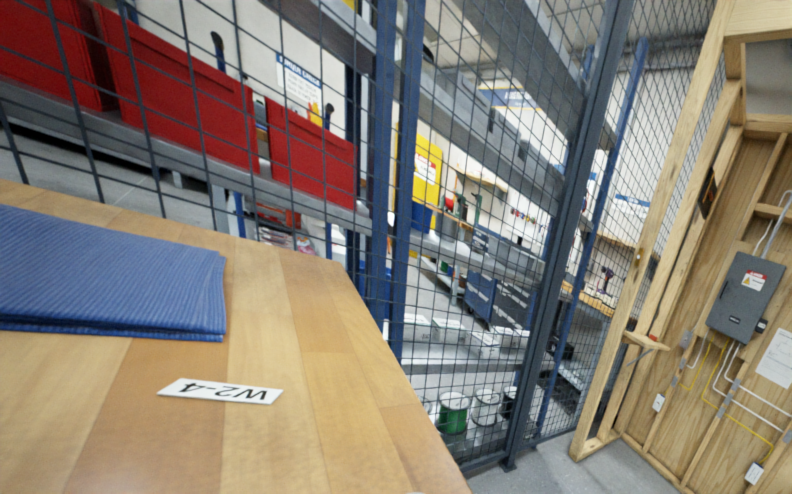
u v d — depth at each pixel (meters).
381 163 0.583
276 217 2.203
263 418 0.119
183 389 0.113
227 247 0.230
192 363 0.126
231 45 2.862
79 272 0.134
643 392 2.290
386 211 0.653
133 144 0.379
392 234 0.713
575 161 0.966
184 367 0.122
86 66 0.375
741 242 1.668
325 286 0.250
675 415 2.119
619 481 1.817
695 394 2.007
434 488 0.127
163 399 0.107
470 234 4.010
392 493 0.116
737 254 1.592
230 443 0.104
